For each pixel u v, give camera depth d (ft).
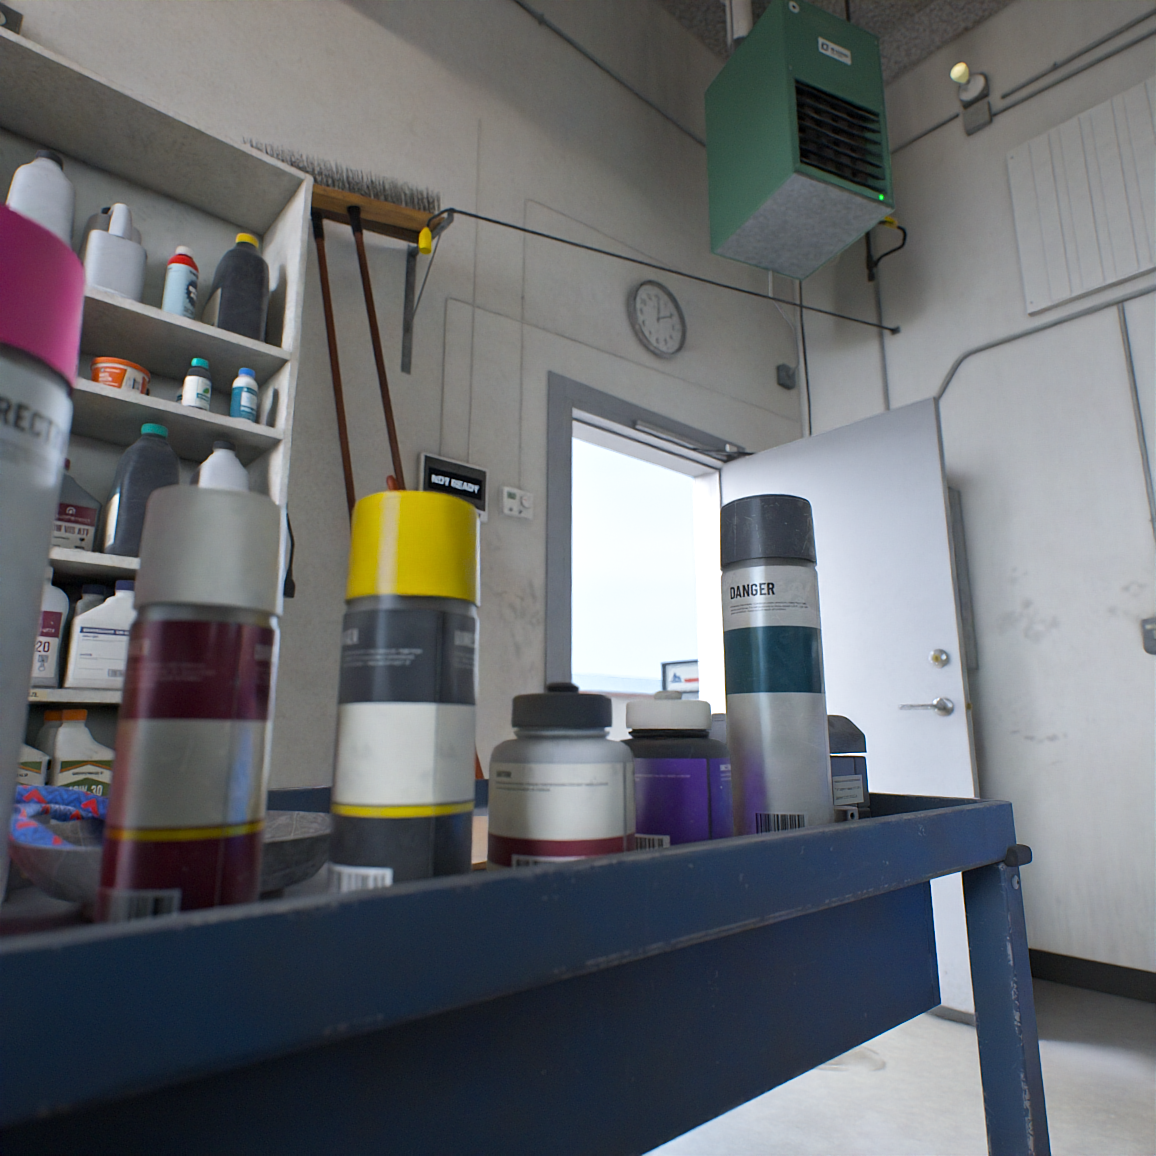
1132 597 8.976
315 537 6.870
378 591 0.991
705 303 11.476
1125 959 8.567
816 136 9.263
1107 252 9.537
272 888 1.093
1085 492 9.493
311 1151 0.809
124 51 6.425
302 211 6.198
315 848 1.116
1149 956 8.411
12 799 0.734
